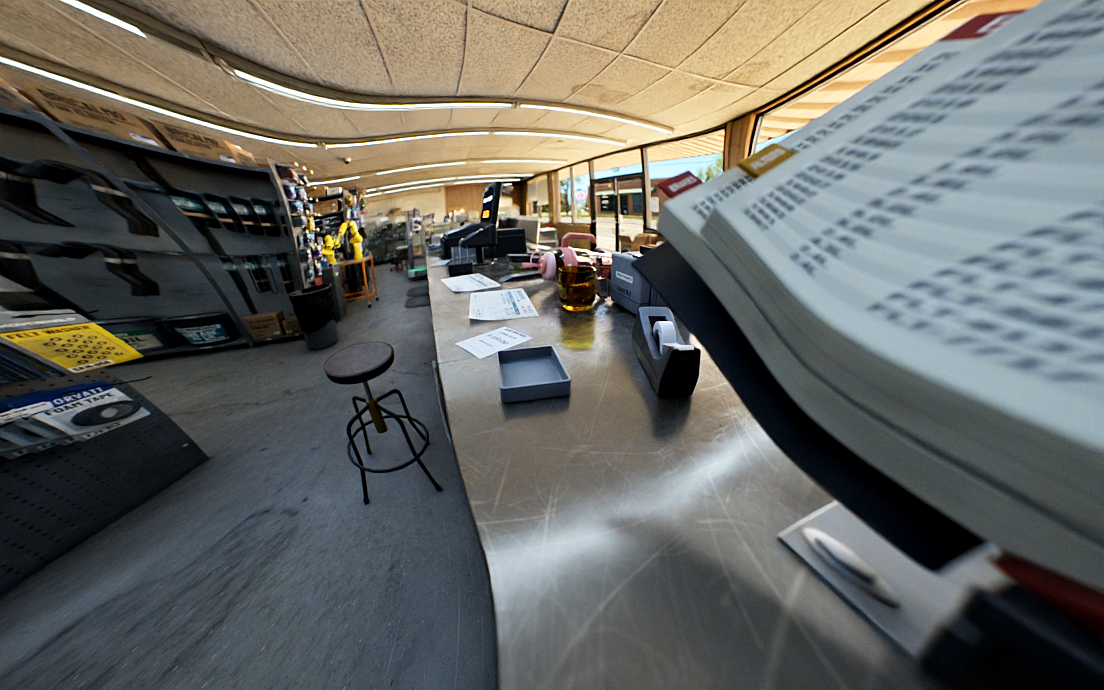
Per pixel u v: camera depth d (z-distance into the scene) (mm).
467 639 721
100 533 1187
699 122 3122
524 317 608
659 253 206
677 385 311
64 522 1145
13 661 941
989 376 92
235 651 804
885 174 129
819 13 1862
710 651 118
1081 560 104
